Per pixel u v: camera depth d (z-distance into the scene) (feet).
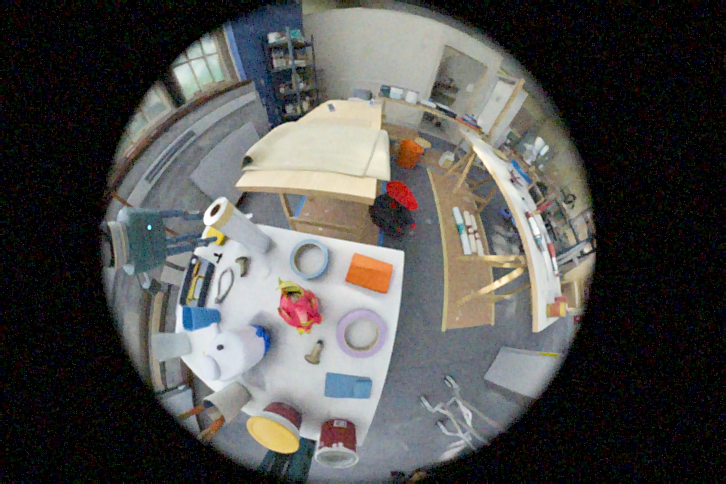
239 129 2.878
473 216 3.999
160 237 0.258
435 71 3.235
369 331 0.827
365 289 0.954
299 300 0.598
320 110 2.607
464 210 4.371
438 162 5.648
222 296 0.859
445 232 3.910
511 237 3.755
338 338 0.741
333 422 0.450
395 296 0.930
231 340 0.492
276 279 0.967
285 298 0.608
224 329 0.747
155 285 0.244
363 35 2.223
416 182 4.841
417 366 2.321
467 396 1.533
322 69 4.361
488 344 2.242
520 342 1.860
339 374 0.678
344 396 0.594
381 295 0.935
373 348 0.711
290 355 0.730
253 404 0.471
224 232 0.613
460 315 2.802
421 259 3.535
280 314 0.638
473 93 3.588
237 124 2.883
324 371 0.692
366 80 5.017
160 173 1.078
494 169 1.885
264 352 0.641
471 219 3.994
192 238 0.620
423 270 3.403
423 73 3.649
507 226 4.190
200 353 0.583
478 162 6.371
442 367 2.211
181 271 2.073
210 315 0.670
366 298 0.927
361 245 1.095
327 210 4.151
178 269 2.046
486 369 1.840
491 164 1.978
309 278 0.921
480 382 1.664
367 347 0.747
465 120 3.162
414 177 4.969
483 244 3.742
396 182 2.996
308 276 0.908
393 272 1.006
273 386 0.595
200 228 2.797
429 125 8.594
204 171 2.291
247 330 0.621
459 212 3.980
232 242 1.087
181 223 2.087
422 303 3.034
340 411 0.533
